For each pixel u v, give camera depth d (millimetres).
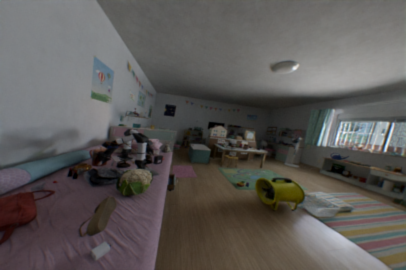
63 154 1063
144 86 3271
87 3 1161
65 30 1002
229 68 2366
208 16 1304
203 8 1222
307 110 4249
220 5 1174
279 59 1918
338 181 2764
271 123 5774
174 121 5149
